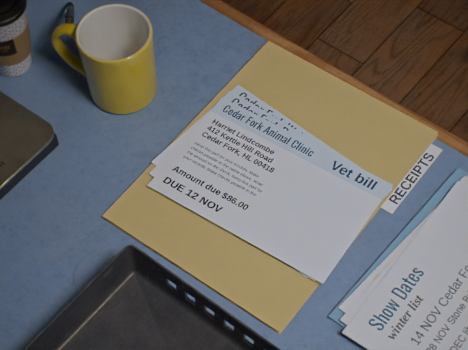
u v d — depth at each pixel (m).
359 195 1.124
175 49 1.254
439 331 1.036
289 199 1.124
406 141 1.166
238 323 1.009
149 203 1.132
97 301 1.061
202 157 1.156
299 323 1.055
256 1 2.542
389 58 2.435
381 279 1.070
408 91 2.382
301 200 1.122
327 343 1.043
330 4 2.530
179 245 1.102
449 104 2.359
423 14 2.504
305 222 1.108
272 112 1.191
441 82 2.393
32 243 1.114
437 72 2.409
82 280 1.088
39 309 1.072
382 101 1.203
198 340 1.044
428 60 2.429
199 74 1.232
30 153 1.140
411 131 1.174
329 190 1.128
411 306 1.051
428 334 1.034
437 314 1.046
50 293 1.081
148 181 1.147
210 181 1.139
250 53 1.248
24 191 1.150
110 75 1.140
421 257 1.081
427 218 1.108
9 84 1.231
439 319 1.043
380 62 2.429
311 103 1.199
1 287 1.087
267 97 1.205
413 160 1.153
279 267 1.085
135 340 1.046
